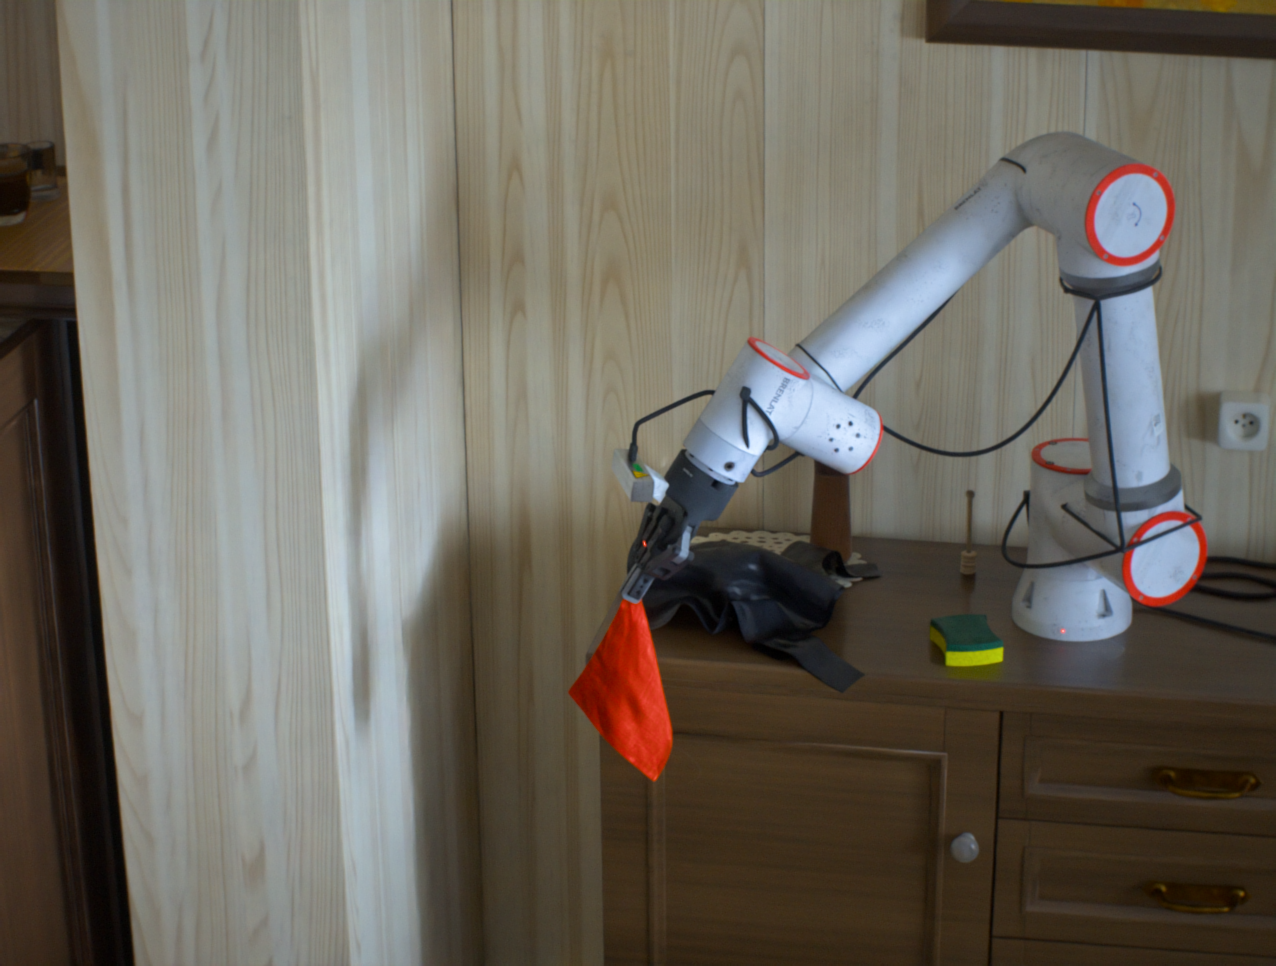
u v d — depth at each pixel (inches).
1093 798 136.08
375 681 140.49
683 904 143.17
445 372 149.92
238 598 133.01
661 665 137.50
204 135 125.21
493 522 156.16
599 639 139.58
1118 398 129.33
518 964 165.86
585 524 155.09
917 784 138.19
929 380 148.25
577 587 156.51
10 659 134.60
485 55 146.92
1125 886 137.88
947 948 140.69
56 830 141.27
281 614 132.84
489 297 151.59
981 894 139.25
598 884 162.85
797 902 141.82
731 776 140.08
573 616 157.18
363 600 137.64
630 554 143.37
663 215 148.04
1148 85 140.46
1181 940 137.96
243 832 137.52
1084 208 124.49
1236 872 136.25
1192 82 139.94
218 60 123.84
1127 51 139.00
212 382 129.37
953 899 139.66
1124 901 138.17
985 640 136.15
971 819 137.92
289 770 135.74
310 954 139.23
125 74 124.95
